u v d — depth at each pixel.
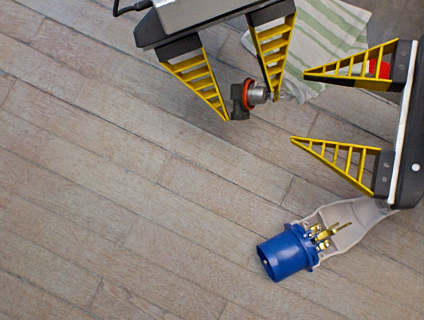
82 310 0.496
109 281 0.500
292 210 0.510
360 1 0.540
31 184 0.512
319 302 0.498
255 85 0.405
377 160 0.372
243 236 0.506
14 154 0.516
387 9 0.539
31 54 0.530
